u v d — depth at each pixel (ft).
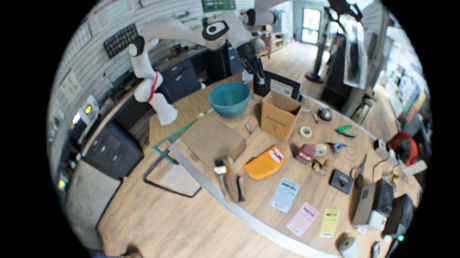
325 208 0.927
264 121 1.498
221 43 1.374
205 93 3.336
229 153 1.204
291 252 2.145
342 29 0.541
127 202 3.272
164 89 4.060
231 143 1.271
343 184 0.936
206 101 3.093
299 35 13.903
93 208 1.800
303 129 1.524
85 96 1.817
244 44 1.240
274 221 0.966
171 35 1.117
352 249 0.377
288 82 1.486
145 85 1.824
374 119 4.484
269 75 1.632
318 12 8.562
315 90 6.333
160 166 4.370
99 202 2.271
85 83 1.595
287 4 8.975
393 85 4.629
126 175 3.962
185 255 2.248
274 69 8.182
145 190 3.706
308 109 1.801
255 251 2.363
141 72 1.562
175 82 4.320
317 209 0.946
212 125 1.447
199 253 2.349
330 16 0.524
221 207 3.342
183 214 3.204
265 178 1.260
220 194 1.201
